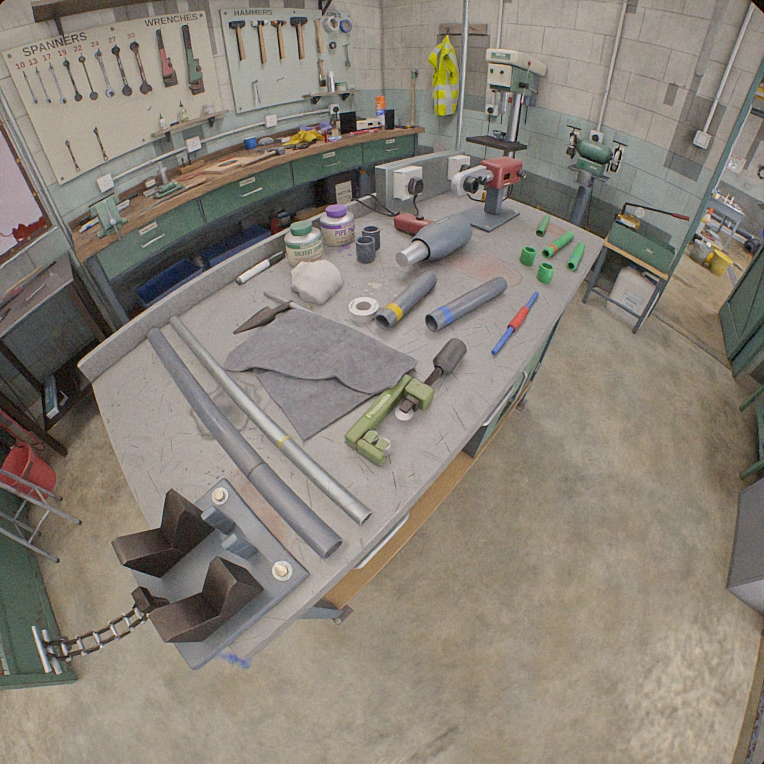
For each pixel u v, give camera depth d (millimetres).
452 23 1437
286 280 664
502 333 550
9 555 790
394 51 1860
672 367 1652
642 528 1076
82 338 1620
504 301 606
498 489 1266
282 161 1455
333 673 845
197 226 1373
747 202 3469
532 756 590
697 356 1717
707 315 2048
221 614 251
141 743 574
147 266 1781
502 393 493
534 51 1298
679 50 760
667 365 1664
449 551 1122
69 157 992
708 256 2738
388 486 390
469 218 837
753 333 1510
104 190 1252
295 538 351
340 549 343
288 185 1625
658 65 891
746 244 3395
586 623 878
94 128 1003
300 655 883
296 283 609
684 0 572
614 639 813
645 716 587
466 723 705
